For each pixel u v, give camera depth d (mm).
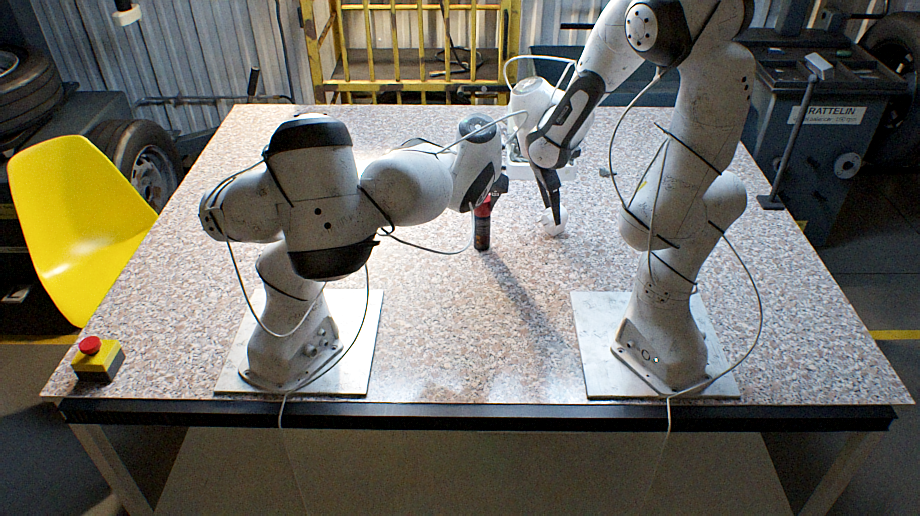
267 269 1145
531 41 2956
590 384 1220
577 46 2876
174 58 2981
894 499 1905
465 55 2763
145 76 3037
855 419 1176
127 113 2850
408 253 1553
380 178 811
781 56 2575
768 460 1759
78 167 2085
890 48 2582
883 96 2379
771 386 1228
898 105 2626
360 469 1736
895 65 2668
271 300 1193
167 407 1186
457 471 1733
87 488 1926
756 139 2523
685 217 1027
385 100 2738
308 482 1703
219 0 2820
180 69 3022
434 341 1321
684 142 979
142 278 1474
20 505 1876
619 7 1017
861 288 2678
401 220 832
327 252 776
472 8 2206
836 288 1456
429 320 1370
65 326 2479
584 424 1193
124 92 2827
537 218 1672
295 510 1639
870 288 2678
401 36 2938
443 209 928
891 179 3382
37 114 2309
